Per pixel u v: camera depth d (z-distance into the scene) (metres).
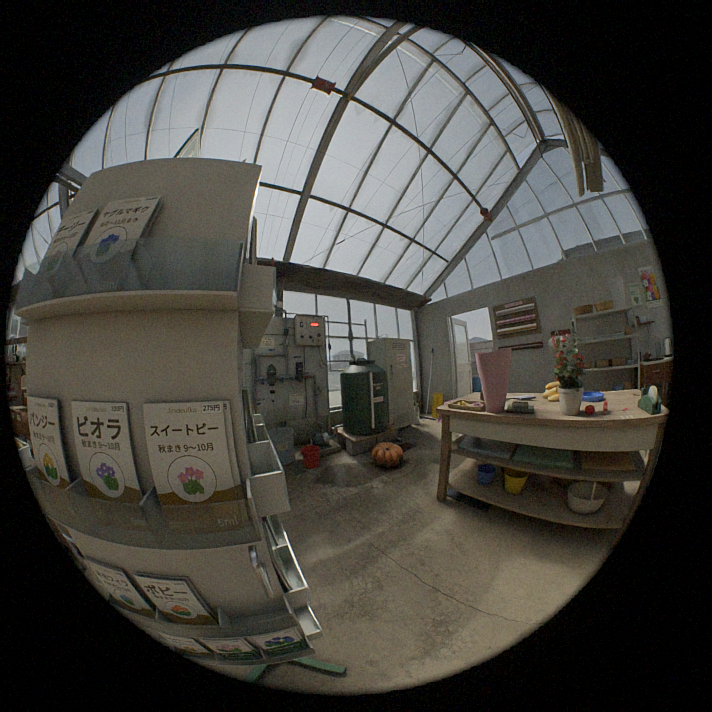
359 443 2.127
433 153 1.213
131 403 0.103
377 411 2.226
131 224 0.090
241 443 0.150
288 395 2.354
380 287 2.815
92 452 0.067
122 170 0.072
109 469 0.074
